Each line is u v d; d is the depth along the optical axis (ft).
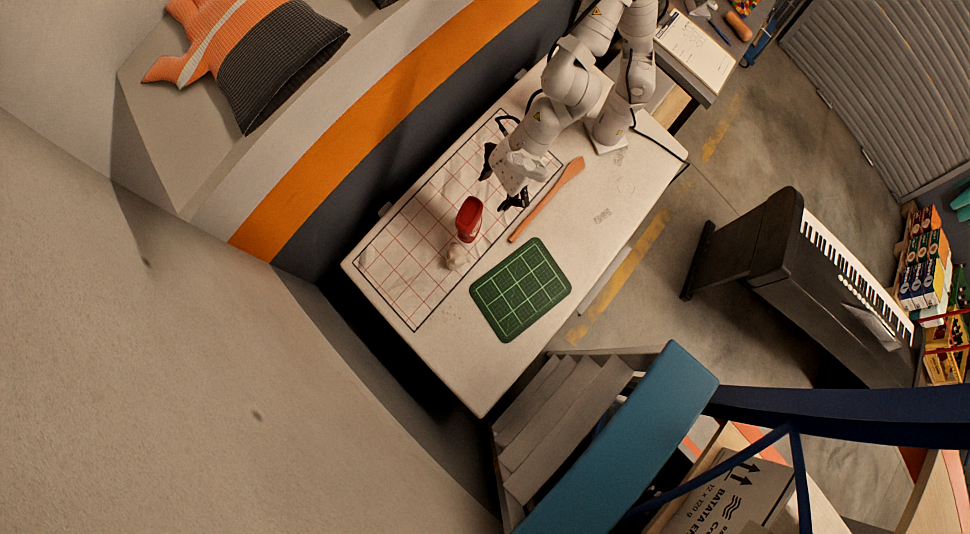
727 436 2.095
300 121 2.355
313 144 2.626
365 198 3.823
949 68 3.610
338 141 2.848
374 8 1.090
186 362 1.134
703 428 5.875
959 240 5.235
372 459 1.931
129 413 0.712
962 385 0.526
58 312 0.639
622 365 2.877
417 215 3.724
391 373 4.069
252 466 1.055
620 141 3.865
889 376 3.499
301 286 3.576
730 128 7.102
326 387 2.212
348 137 2.919
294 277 3.588
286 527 0.953
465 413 5.976
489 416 5.968
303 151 2.584
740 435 2.093
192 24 1.034
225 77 0.967
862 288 3.847
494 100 4.700
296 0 1.034
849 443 5.629
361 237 4.352
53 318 0.608
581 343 6.212
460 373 3.428
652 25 2.372
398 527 1.521
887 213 6.796
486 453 4.707
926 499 0.550
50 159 0.890
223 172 1.020
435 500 2.138
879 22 4.824
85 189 1.078
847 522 4.136
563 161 3.853
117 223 1.217
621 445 1.902
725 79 3.934
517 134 2.496
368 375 3.243
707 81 3.912
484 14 3.158
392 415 2.895
